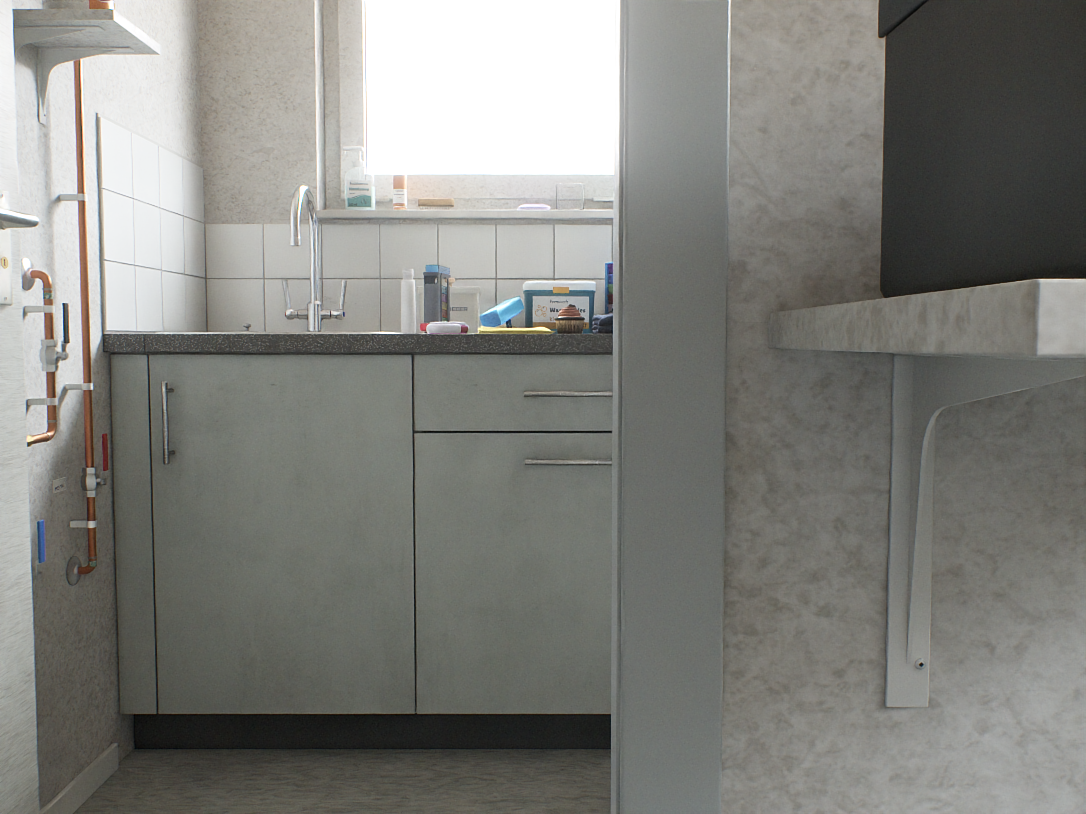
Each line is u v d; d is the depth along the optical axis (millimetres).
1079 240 258
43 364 1751
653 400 500
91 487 1903
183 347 2055
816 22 500
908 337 311
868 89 502
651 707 511
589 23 2716
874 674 522
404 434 2089
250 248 2650
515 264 2653
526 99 2730
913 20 367
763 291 509
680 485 503
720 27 488
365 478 2095
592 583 2111
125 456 2092
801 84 502
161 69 2367
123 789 2006
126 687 2124
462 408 2086
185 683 2124
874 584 519
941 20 343
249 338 2054
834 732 524
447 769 2100
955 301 275
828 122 503
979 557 518
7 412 1431
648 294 497
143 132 2261
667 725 511
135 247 2197
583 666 2122
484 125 2734
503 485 2097
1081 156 257
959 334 272
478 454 2092
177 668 2122
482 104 2730
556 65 2724
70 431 1915
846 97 502
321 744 2203
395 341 2054
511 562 2107
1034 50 281
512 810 1917
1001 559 518
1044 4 275
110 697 2091
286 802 1950
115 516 2100
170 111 2423
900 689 519
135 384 2082
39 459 1798
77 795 1918
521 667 2122
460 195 2719
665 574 506
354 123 2706
